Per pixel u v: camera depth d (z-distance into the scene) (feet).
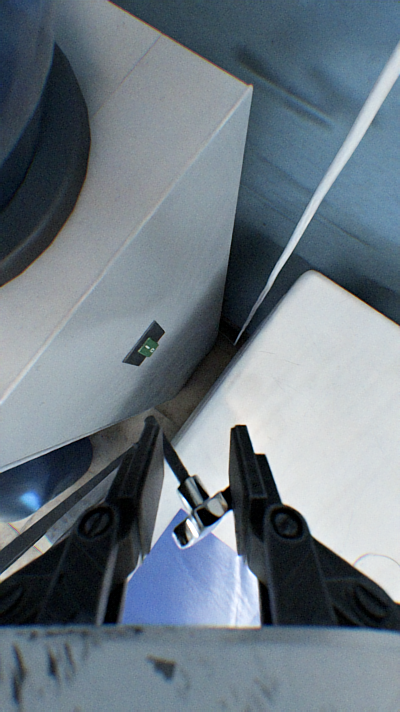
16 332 0.490
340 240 1.131
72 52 0.552
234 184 0.751
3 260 0.464
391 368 0.850
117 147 0.524
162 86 0.535
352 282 1.312
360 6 0.555
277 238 1.392
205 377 3.678
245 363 0.874
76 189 0.504
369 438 0.829
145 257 0.584
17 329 0.491
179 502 0.829
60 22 0.561
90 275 0.497
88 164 0.522
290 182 1.041
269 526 0.218
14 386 0.478
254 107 0.879
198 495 0.338
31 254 0.489
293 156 0.939
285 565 0.189
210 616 0.785
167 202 0.523
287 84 0.762
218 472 0.834
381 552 0.793
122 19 0.556
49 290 0.497
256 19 0.681
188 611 0.787
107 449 3.620
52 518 1.590
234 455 0.312
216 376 3.674
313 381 0.854
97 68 0.545
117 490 0.275
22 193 0.471
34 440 0.687
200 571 0.802
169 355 1.485
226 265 1.293
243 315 2.925
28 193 0.471
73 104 0.492
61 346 0.523
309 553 0.197
